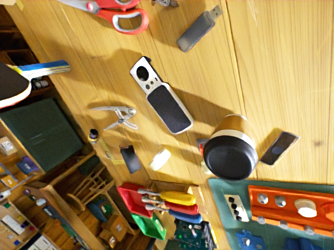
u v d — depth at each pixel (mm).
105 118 417
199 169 362
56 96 2075
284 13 180
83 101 421
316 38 179
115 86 346
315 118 217
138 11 235
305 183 269
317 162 244
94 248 2112
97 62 334
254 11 190
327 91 197
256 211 323
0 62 298
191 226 458
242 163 179
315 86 200
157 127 353
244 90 238
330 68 186
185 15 222
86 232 2085
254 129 261
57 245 2215
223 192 362
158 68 280
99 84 364
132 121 378
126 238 2914
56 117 2043
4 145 1751
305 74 198
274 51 200
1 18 1461
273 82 217
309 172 257
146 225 636
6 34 1618
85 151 2500
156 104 304
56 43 358
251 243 402
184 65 258
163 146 375
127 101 352
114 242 2575
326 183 254
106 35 292
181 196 382
